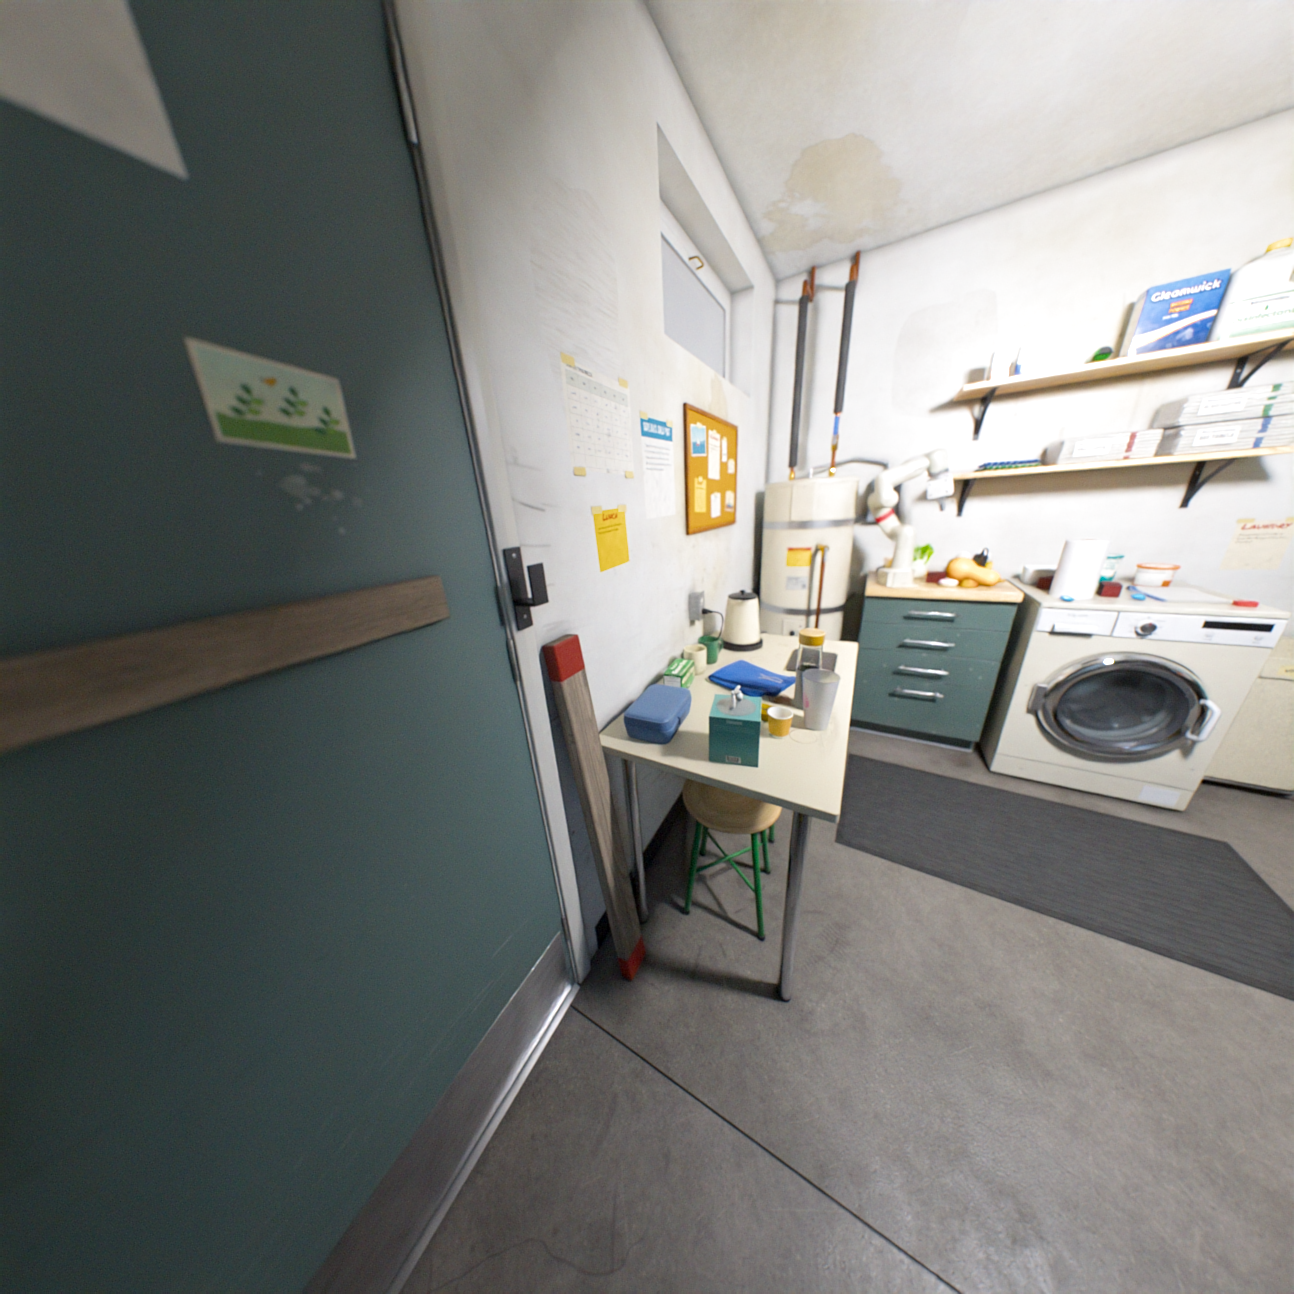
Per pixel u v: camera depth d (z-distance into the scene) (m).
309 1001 0.533
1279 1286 0.654
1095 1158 0.789
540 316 0.735
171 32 0.344
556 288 0.760
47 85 0.299
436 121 0.525
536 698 0.830
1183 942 1.132
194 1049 0.438
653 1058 0.977
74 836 0.351
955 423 1.916
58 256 0.311
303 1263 0.568
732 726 0.867
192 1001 0.431
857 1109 0.873
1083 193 1.520
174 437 0.373
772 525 2.082
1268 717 1.512
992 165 1.412
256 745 0.453
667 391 1.192
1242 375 1.479
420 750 0.631
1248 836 1.445
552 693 0.894
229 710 0.429
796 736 0.990
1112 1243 0.700
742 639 1.553
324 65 0.434
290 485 0.451
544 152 0.699
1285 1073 0.880
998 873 1.370
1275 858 1.358
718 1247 0.724
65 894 0.350
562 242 0.759
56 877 0.345
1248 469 1.541
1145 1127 0.822
